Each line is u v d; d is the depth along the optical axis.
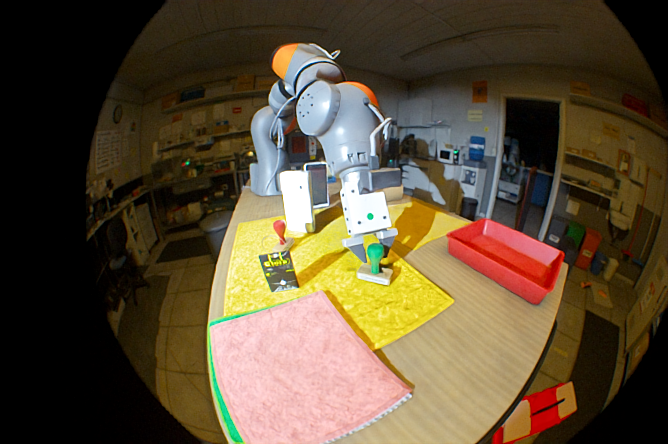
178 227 1.866
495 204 3.786
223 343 0.136
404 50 2.268
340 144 0.289
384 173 0.222
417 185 3.546
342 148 0.289
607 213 1.187
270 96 0.572
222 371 0.097
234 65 1.799
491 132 2.606
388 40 1.967
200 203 2.055
